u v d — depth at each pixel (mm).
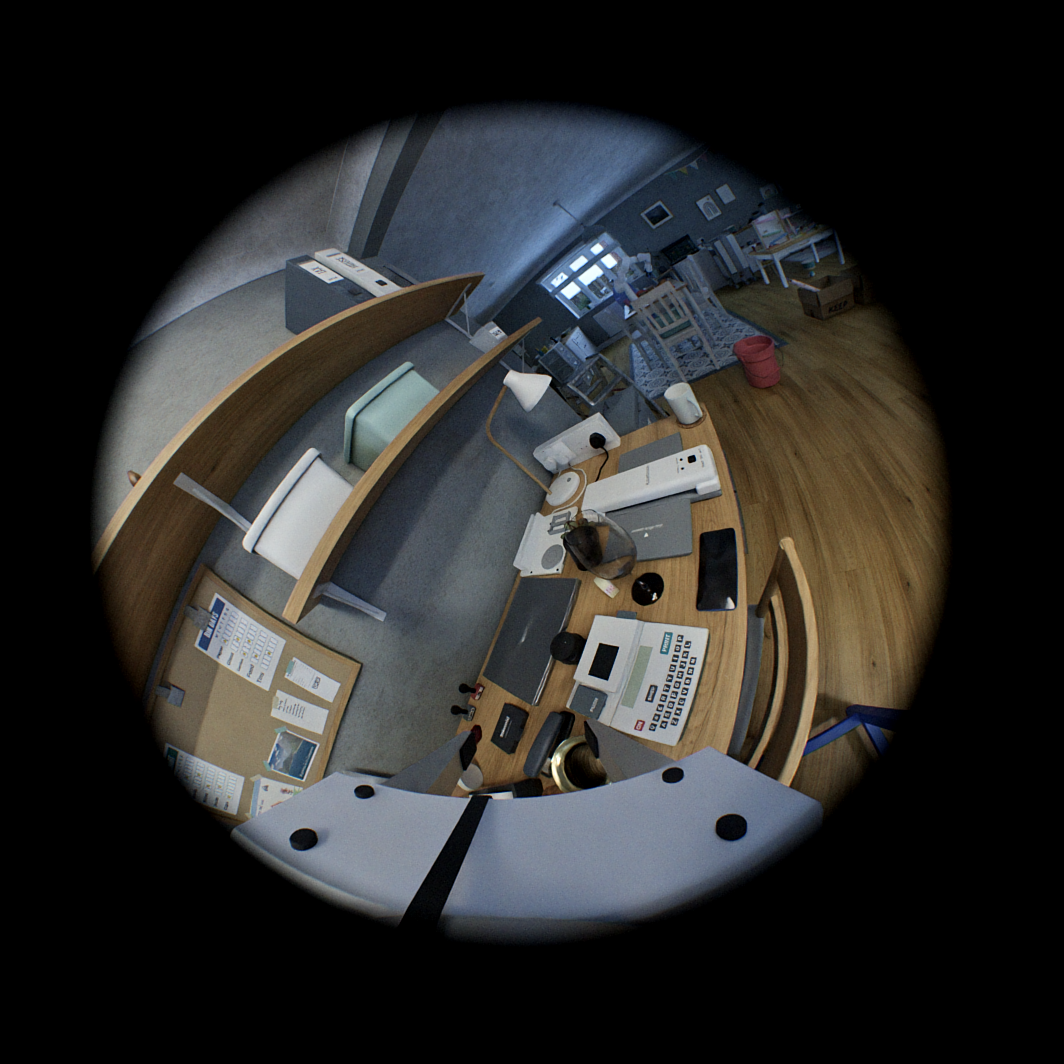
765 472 872
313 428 475
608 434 727
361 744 370
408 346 697
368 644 479
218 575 264
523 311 4257
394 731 438
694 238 1678
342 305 343
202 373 224
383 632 512
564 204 1278
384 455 364
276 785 172
